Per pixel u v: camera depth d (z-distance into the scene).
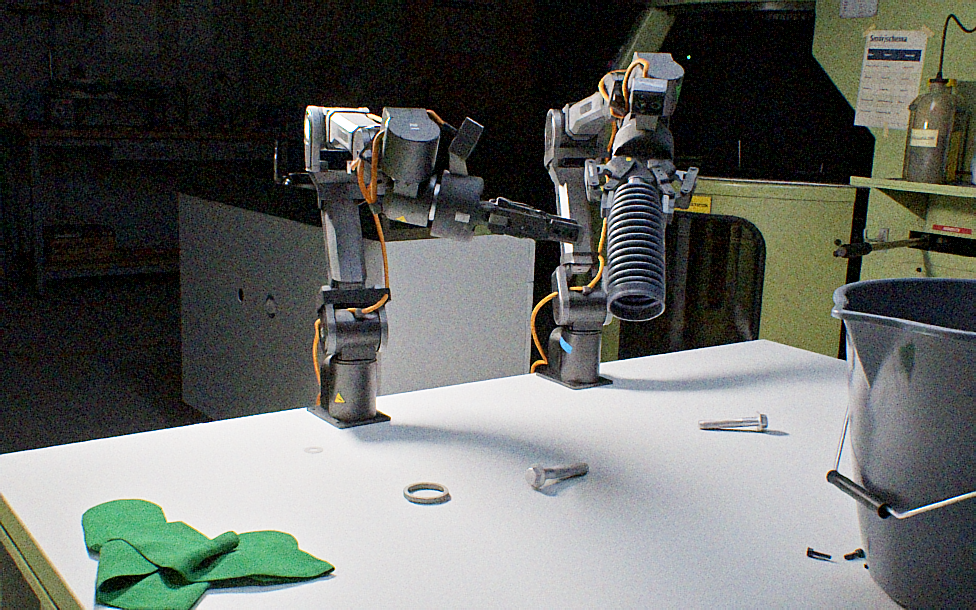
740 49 3.294
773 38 3.212
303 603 0.972
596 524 1.168
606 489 1.271
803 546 1.134
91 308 5.624
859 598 1.024
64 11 6.050
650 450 1.415
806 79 3.209
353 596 0.987
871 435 0.984
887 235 2.788
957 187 2.338
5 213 5.707
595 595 1.006
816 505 1.249
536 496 1.241
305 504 1.195
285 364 3.035
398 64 7.413
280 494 1.222
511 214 1.161
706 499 1.253
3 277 6.259
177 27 6.536
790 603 1.007
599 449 1.411
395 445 1.398
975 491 0.904
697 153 10.620
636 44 3.284
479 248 2.762
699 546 1.123
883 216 2.796
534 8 7.950
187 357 3.574
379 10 7.260
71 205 6.392
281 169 6.410
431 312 2.705
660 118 1.394
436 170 7.737
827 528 1.184
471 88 7.775
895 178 2.606
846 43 2.844
